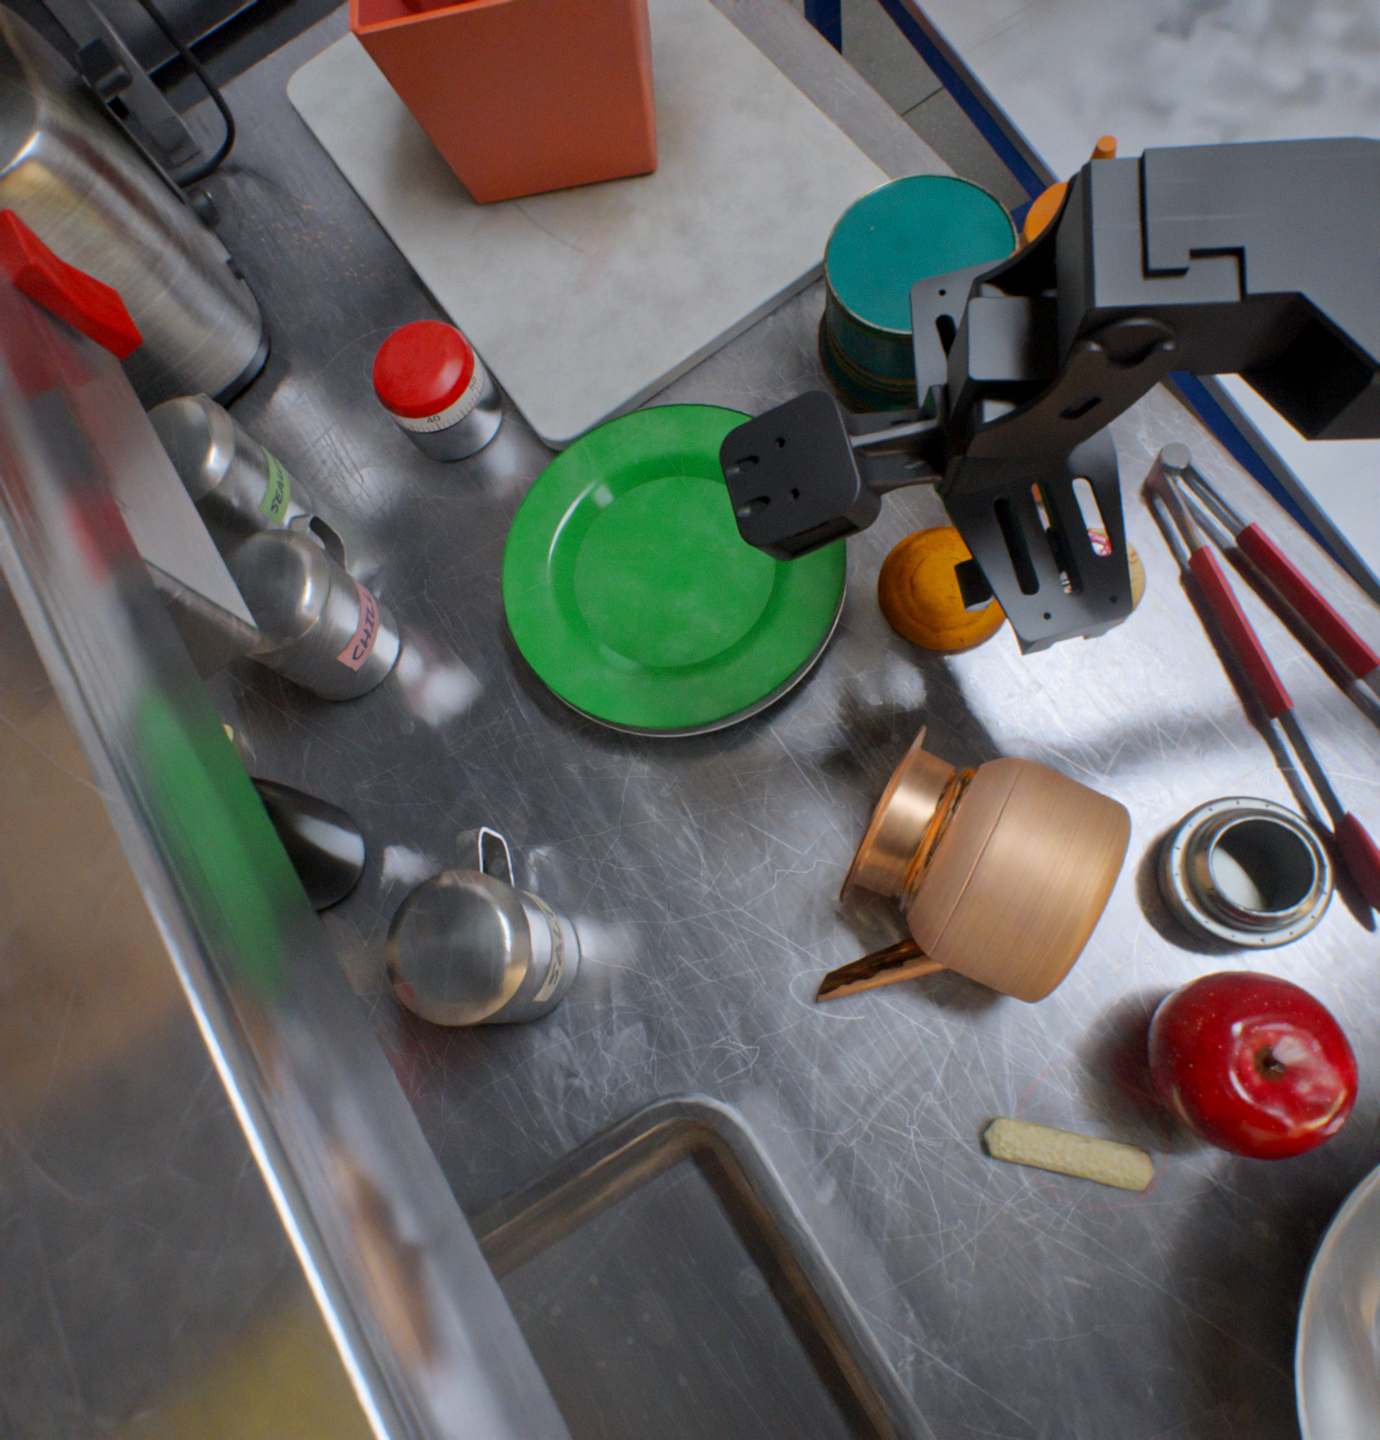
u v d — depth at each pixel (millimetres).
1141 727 523
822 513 355
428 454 637
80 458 149
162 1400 88
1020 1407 458
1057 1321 464
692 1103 455
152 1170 93
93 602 124
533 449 632
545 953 487
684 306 621
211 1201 91
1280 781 504
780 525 362
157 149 758
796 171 631
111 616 126
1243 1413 442
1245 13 710
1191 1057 411
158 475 192
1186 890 473
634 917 547
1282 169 266
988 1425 458
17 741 107
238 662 633
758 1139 507
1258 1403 442
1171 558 542
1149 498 552
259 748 615
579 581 582
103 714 110
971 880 426
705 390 620
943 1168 488
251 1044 98
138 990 98
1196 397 679
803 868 537
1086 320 275
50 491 132
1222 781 509
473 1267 111
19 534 117
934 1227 483
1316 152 266
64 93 535
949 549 547
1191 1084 410
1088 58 725
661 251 635
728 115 651
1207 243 265
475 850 505
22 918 102
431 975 459
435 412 590
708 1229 500
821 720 555
